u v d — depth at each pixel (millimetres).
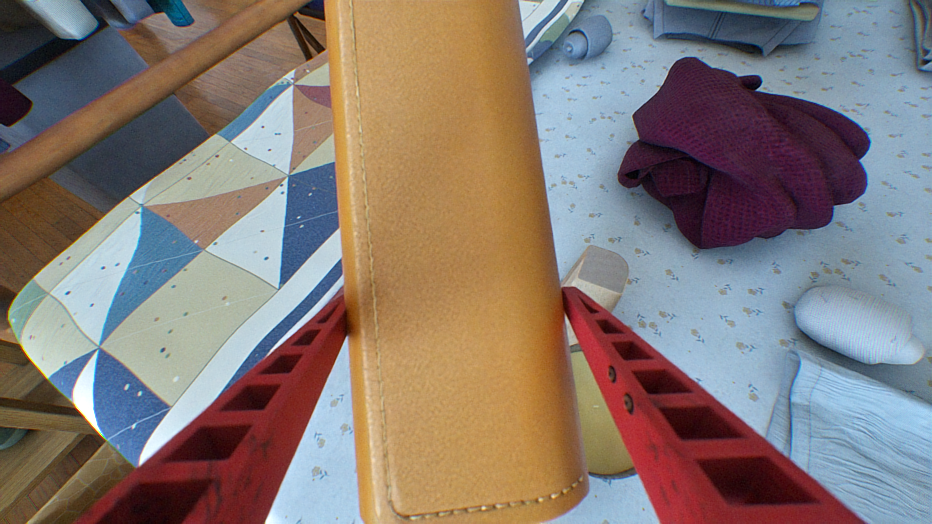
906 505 284
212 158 548
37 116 856
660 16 657
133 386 380
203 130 1223
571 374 97
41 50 832
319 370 80
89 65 917
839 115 410
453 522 82
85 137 502
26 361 889
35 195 1531
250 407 70
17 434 767
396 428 84
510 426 85
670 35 658
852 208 435
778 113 407
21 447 785
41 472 755
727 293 392
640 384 66
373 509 86
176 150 1159
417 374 86
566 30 709
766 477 51
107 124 517
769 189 364
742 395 338
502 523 82
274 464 60
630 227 451
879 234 413
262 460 57
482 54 98
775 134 381
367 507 88
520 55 105
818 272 396
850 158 377
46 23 537
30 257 1342
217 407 63
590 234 450
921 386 329
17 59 805
